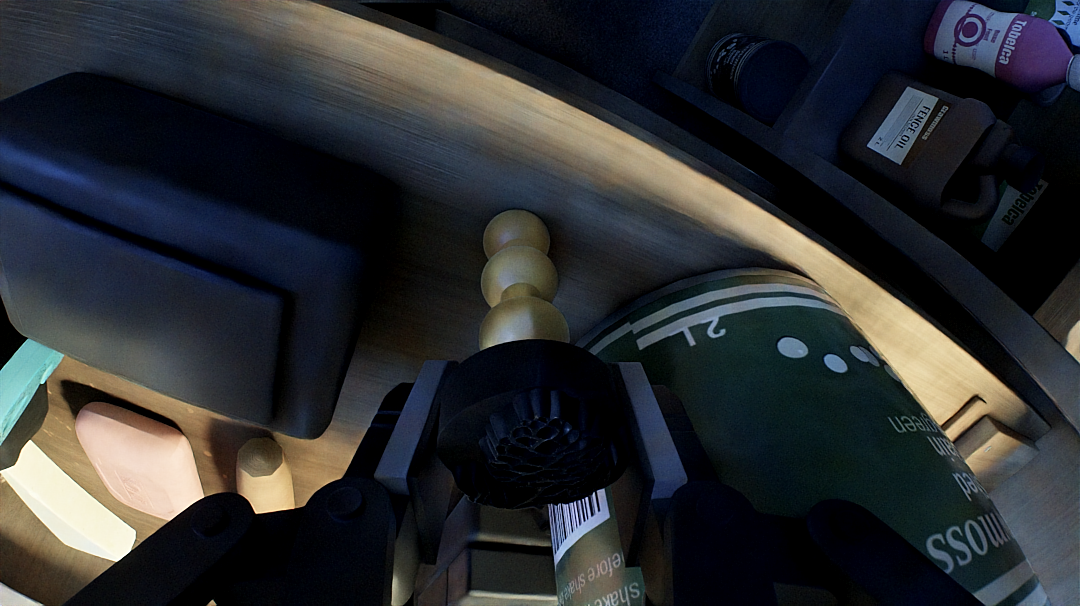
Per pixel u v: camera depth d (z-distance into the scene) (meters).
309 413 0.105
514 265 0.098
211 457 0.194
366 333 0.148
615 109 0.748
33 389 0.102
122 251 0.066
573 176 0.119
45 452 0.194
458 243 0.129
